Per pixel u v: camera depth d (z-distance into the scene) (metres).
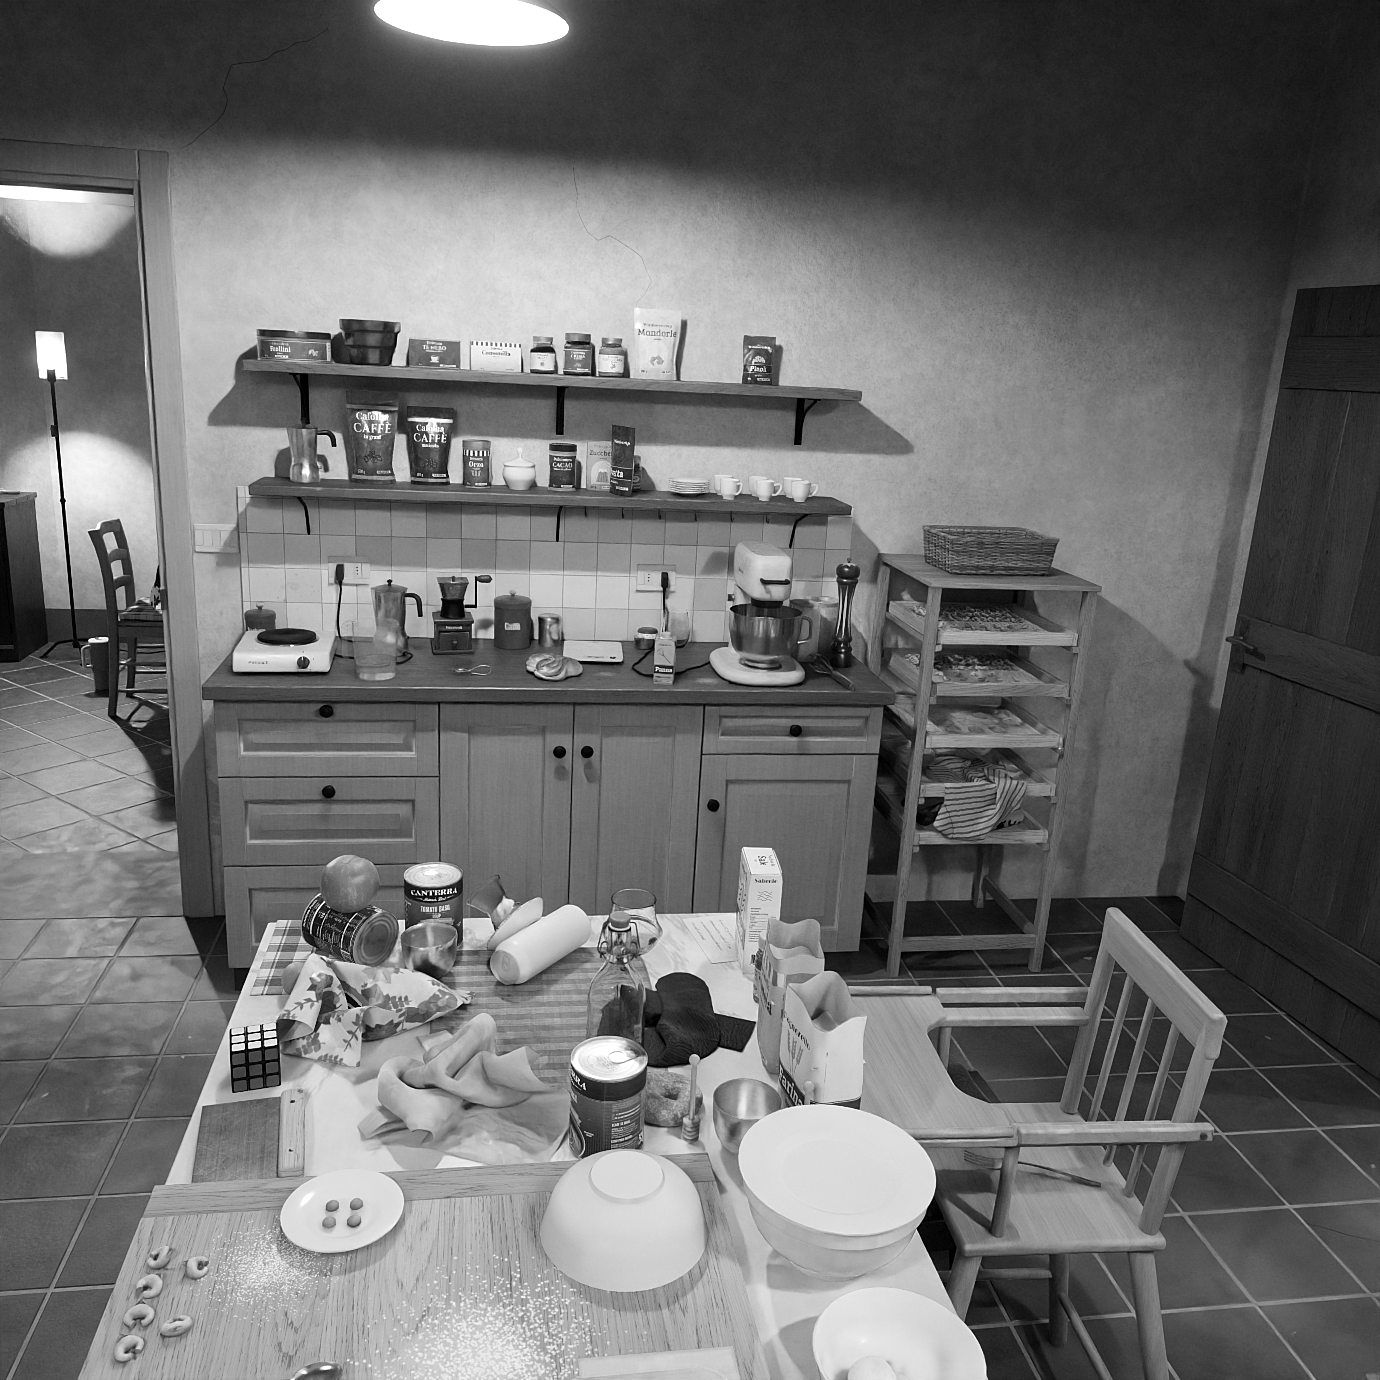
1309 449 3.302
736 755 3.243
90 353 6.340
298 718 3.032
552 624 3.477
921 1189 1.178
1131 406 3.669
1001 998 1.934
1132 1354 2.205
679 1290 1.134
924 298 3.480
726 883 3.353
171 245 3.129
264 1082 1.439
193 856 3.597
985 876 3.972
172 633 3.405
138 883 3.857
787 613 3.303
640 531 3.532
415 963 1.678
